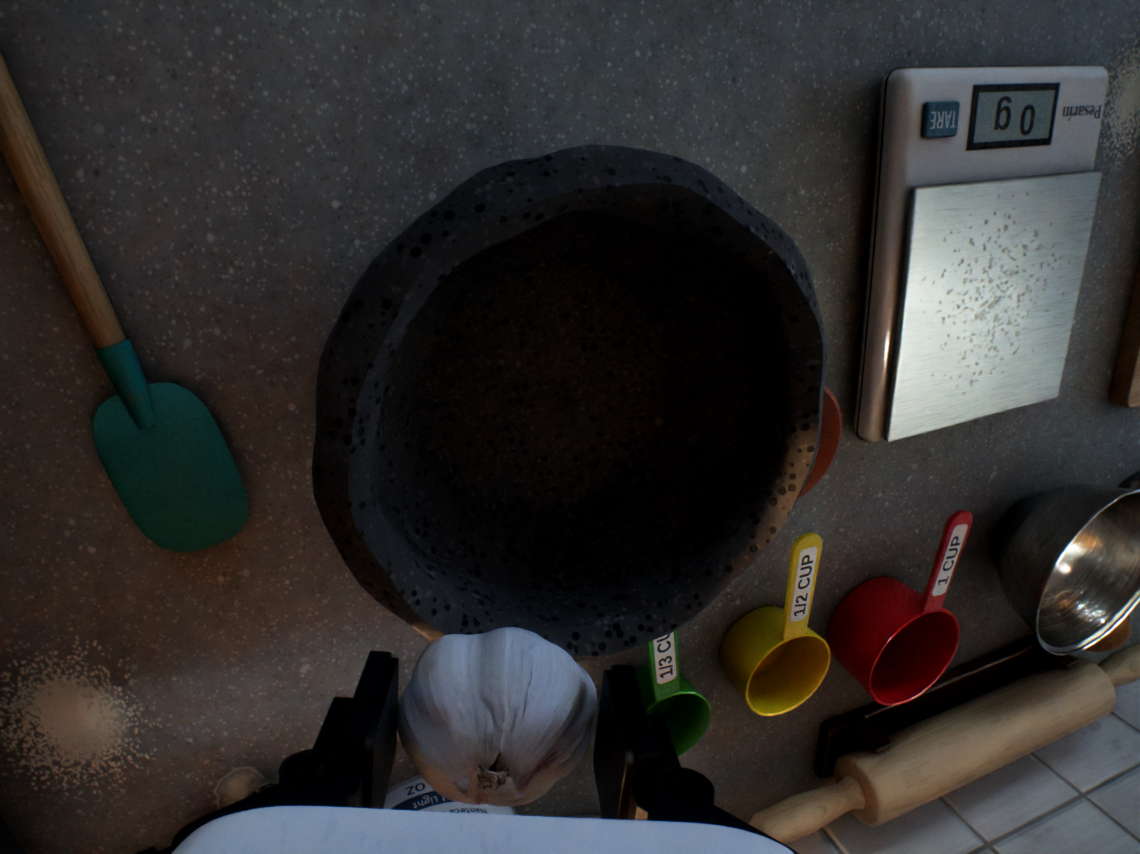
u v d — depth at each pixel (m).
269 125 0.288
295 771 0.135
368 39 0.289
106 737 0.363
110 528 0.327
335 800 0.128
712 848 0.106
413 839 0.102
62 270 0.272
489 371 0.305
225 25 0.270
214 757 0.391
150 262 0.292
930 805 0.582
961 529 0.450
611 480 0.341
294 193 0.301
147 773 0.380
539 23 0.308
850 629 0.496
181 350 0.309
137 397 0.299
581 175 0.219
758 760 0.555
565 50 0.316
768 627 0.464
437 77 0.303
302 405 0.336
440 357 0.293
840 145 0.379
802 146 0.371
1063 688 0.569
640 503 0.334
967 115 0.368
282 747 0.403
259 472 0.341
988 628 0.598
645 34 0.324
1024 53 0.396
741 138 0.359
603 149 0.224
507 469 0.324
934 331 0.405
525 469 0.327
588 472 0.338
